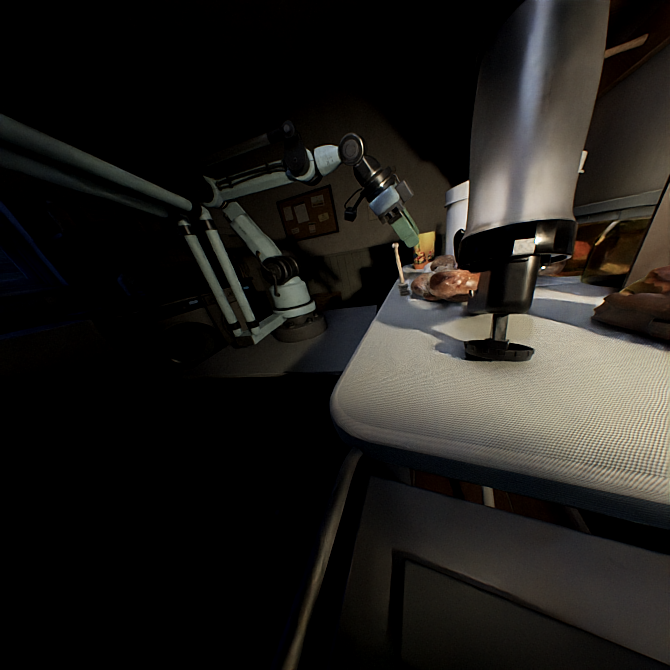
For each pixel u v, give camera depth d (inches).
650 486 2.82
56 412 40.87
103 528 31.54
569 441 3.50
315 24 51.89
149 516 32.31
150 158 74.93
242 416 50.92
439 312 10.52
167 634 21.19
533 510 25.46
